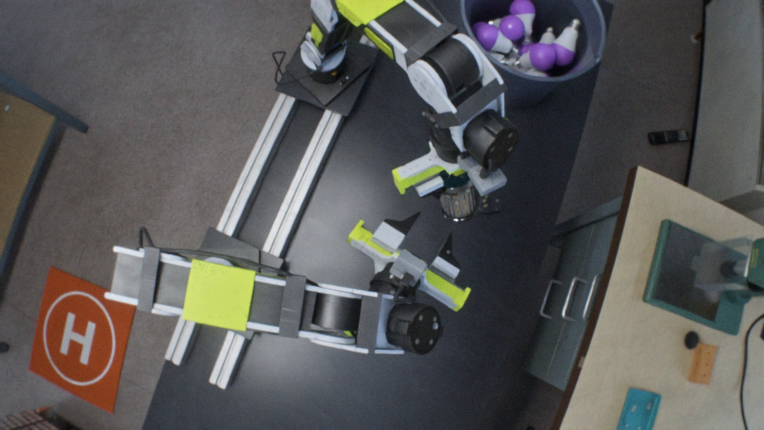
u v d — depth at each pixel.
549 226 0.999
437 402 0.931
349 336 0.548
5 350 1.578
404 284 0.530
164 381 0.930
